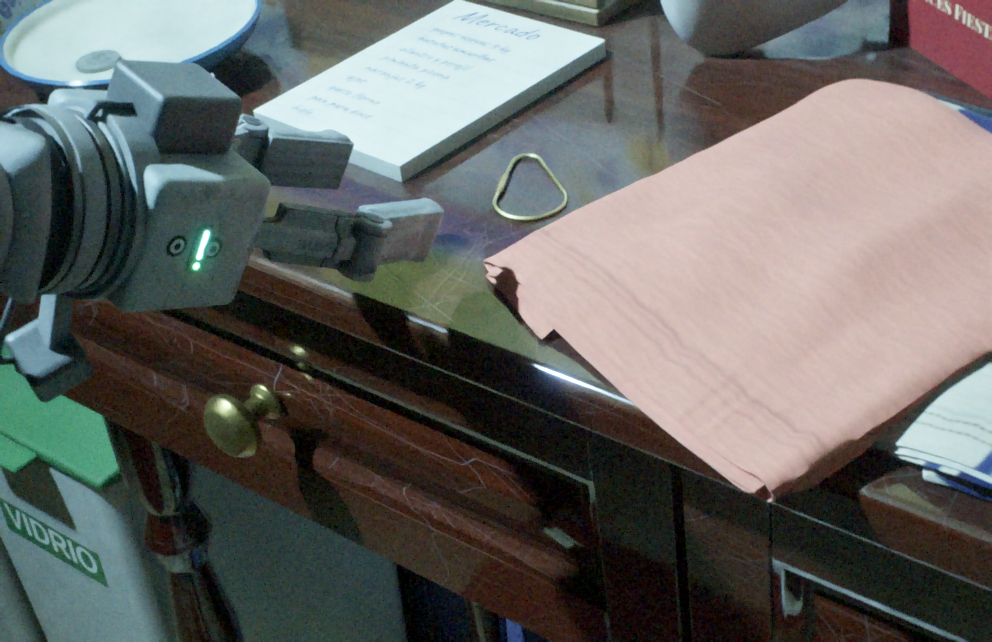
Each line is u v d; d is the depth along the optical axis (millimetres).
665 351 601
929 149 645
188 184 535
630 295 619
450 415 698
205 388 846
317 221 591
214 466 869
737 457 550
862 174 642
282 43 888
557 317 629
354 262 602
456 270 679
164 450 1012
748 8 780
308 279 689
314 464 801
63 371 597
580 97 792
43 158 508
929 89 755
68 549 1272
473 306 656
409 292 670
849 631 608
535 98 795
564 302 629
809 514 559
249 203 558
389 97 798
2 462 1192
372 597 1471
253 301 754
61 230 519
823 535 583
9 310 574
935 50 773
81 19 914
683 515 640
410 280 677
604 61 821
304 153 656
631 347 607
